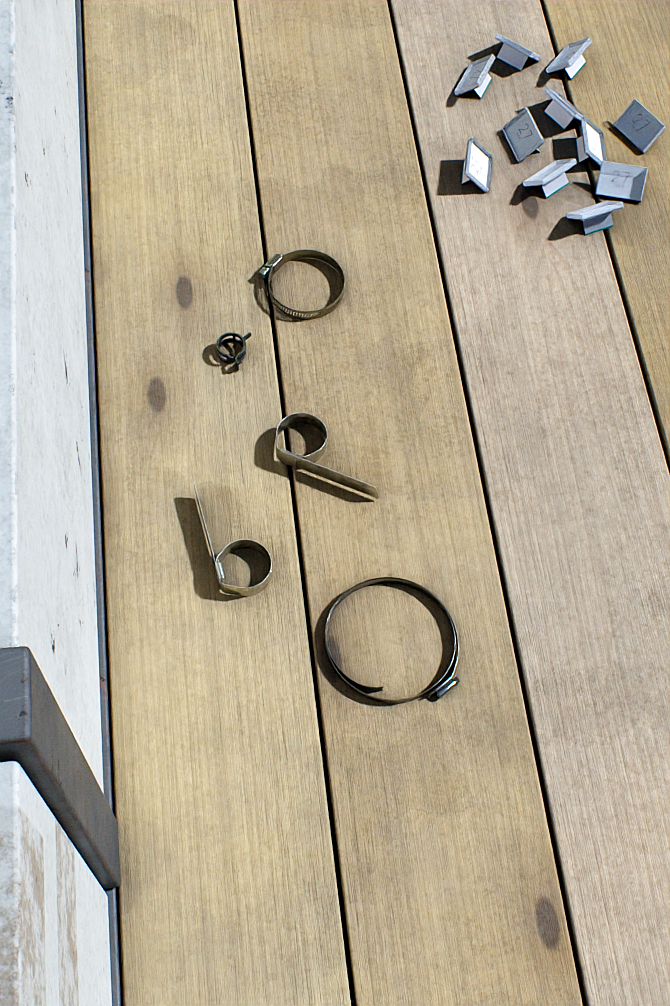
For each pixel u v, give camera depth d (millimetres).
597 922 1121
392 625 1248
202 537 1288
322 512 1303
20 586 835
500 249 1462
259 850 1146
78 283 1356
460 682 1222
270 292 1415
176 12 1630
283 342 1398
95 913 1032
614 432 1352
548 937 1115
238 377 1377
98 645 1233
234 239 1463
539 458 1336
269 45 1605
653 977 1100
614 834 1157
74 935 916
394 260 1452
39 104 1170
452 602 1260
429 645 1239
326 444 1330
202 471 1323
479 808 1166
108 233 1464
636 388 1378
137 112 1550
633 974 1101
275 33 1615
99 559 1275
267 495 1311
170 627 1243
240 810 1162
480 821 1161
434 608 1256
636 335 1411
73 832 948
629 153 1531
